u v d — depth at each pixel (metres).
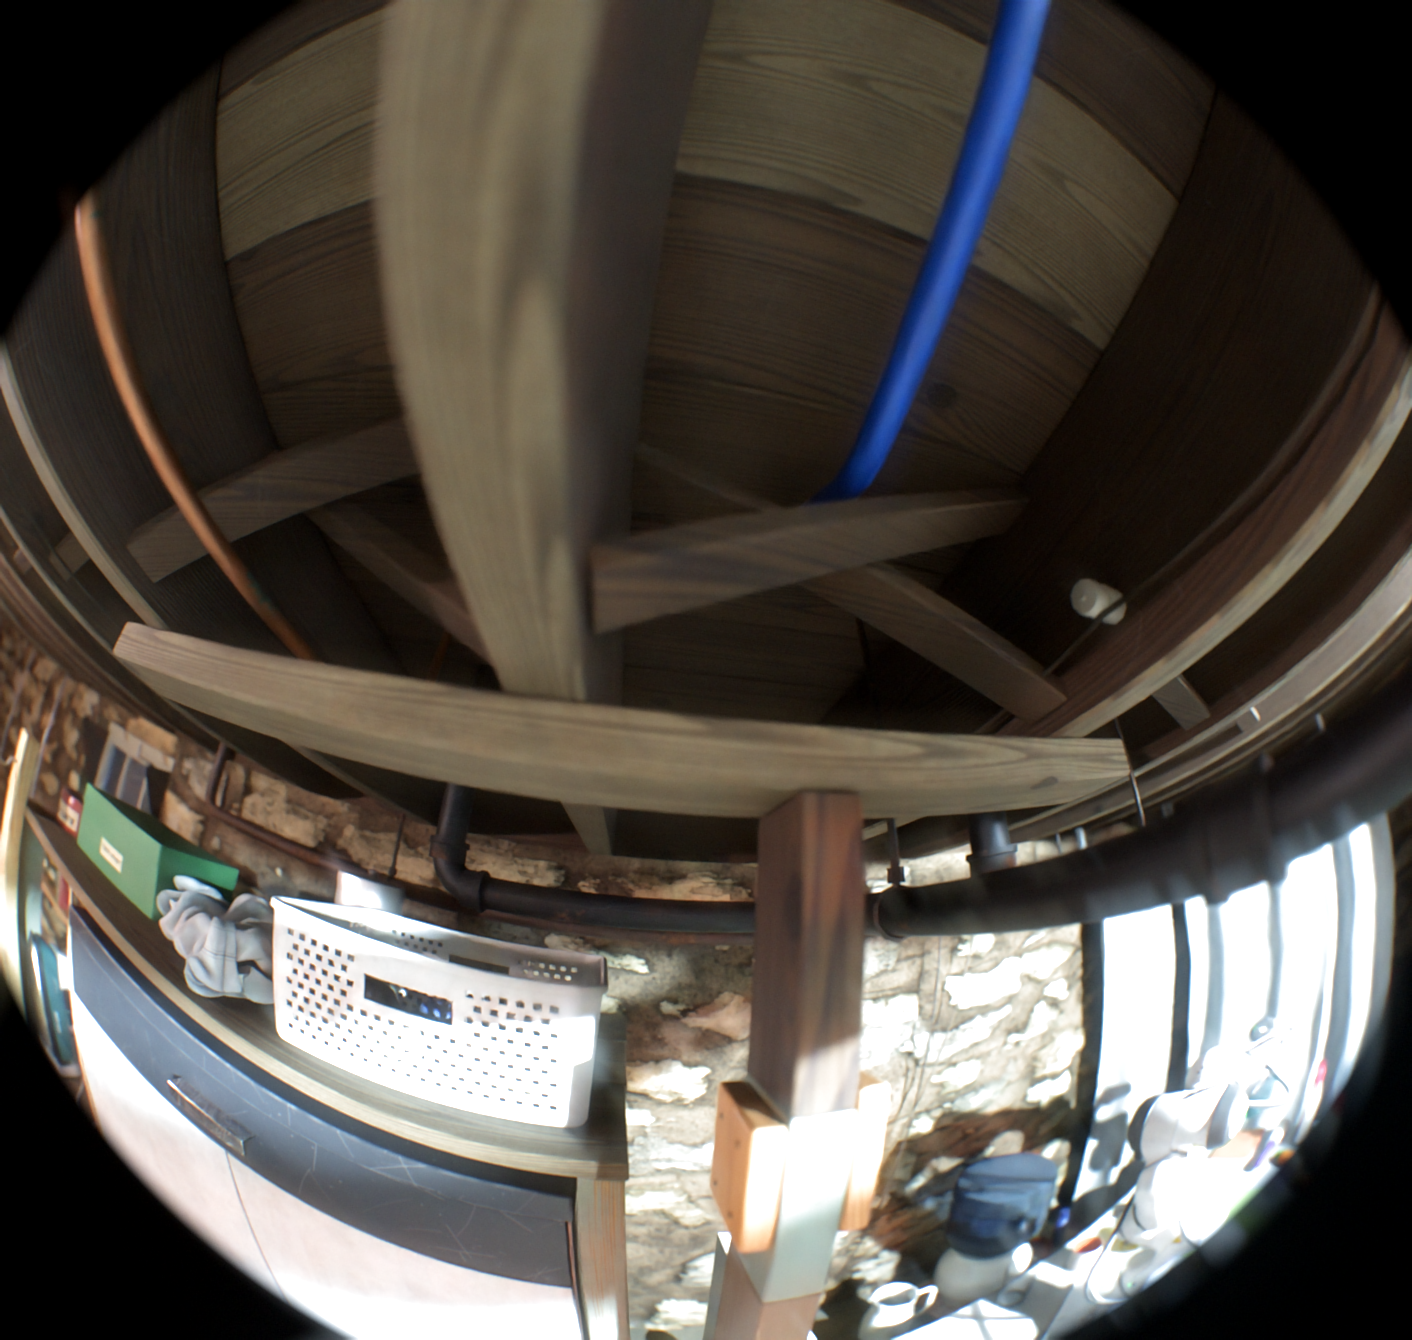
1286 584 0.213
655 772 0.227
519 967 0.473
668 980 0.769
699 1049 0.687
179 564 0.181
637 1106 0.593
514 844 0.865
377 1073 0.198
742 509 0.327
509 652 0.204
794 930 0.202
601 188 0.071
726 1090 0.183
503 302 0.075
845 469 0.267
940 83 0.081
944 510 0.280
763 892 0.264
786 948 0.205
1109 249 0.141
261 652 0.208
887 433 0.228
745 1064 0.681
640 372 0.270
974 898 0.246
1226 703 0.315
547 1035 0.266
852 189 0.171
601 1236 0.127
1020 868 0.225
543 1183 0.161
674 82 0.079
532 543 0.144
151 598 0.169
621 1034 0.538
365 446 0.232
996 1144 0.513
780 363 0.294
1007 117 0.056
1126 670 0.229
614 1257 0.112
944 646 0.320
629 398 0.242
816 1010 0.170
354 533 0.251
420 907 0.736
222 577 0.261
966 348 0.258
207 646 0.195
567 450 0.121
